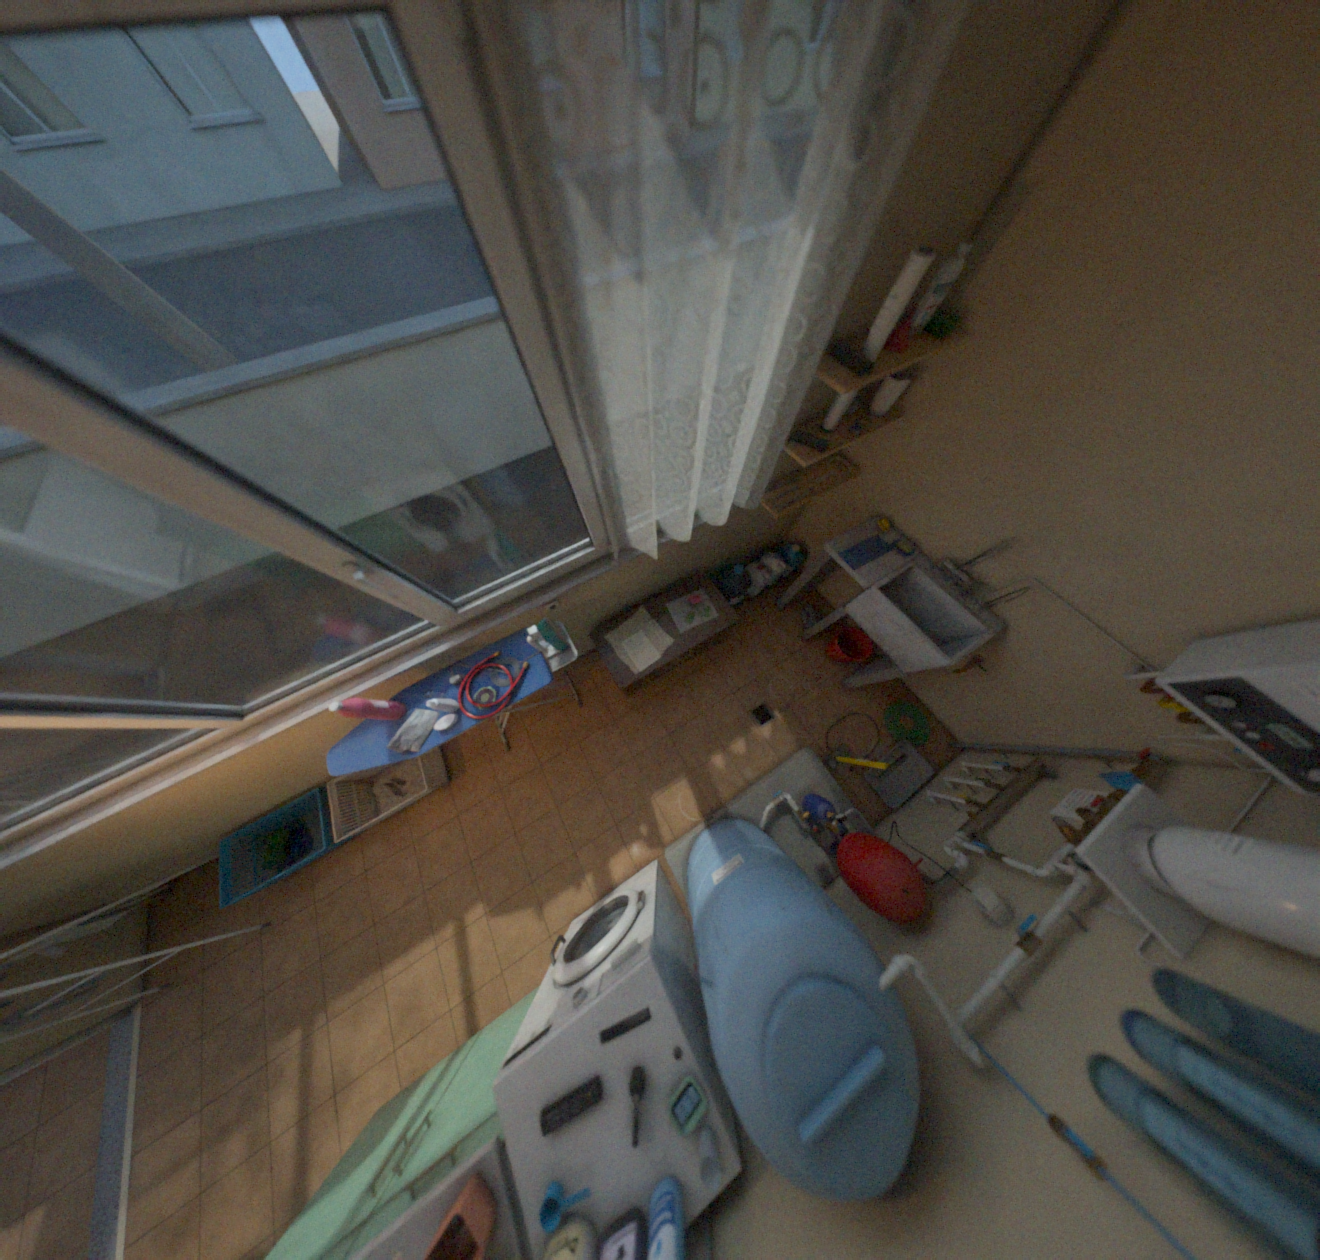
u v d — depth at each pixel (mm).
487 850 1798
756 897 945
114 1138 1373
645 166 519
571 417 810
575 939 1358
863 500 1755
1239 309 711
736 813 1761
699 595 1908
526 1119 855
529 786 1932
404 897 1713
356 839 1827
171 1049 1486
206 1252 1253
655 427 967
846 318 986
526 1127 849
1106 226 794
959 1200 642
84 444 458
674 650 1808
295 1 312
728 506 1338
